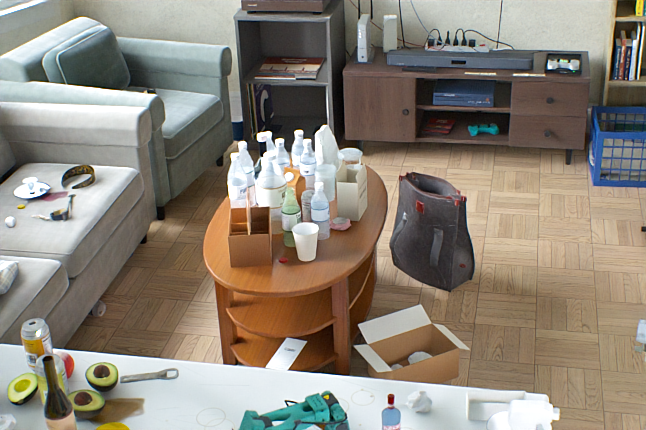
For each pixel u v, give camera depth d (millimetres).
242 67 5143
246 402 2283
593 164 4851
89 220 3819
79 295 3728
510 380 3501
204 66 4929
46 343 2394
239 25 5046
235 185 3602
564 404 3372
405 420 2201
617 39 4910
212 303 4036
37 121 4270
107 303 4075
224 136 5057
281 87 5559
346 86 5008
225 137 5069
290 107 5604
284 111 5624
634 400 3373
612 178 4813
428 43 5131
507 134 5065
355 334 3621
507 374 3532
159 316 3971
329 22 4912
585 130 4850
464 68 4928
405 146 5308
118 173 4170
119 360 2452
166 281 4205
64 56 4637
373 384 2319
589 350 3634
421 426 2180
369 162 5153
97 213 3873
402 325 3589
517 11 5148
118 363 2441
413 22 5293
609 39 4802
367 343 3523
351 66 5033
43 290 3422
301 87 5533
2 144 4317
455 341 3524
